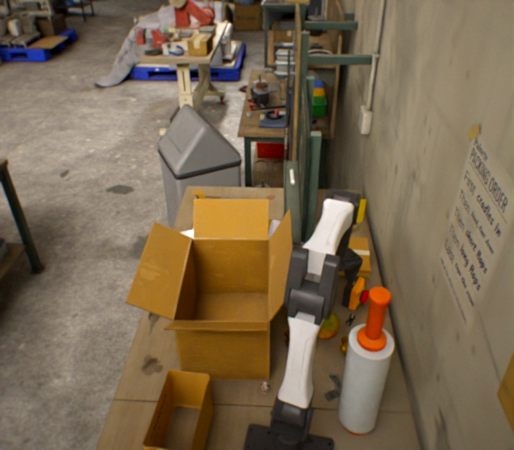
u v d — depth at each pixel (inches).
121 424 42.85
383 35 62.94
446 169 37.35
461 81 34.63
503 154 27.73
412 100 47.81
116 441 41.54
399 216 51.92
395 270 53.12
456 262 34.54
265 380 46.53
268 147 134.02
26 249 102.63
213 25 167.81
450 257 35.79
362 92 78.87
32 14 243.06
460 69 34.89
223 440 41.59
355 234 66.19
